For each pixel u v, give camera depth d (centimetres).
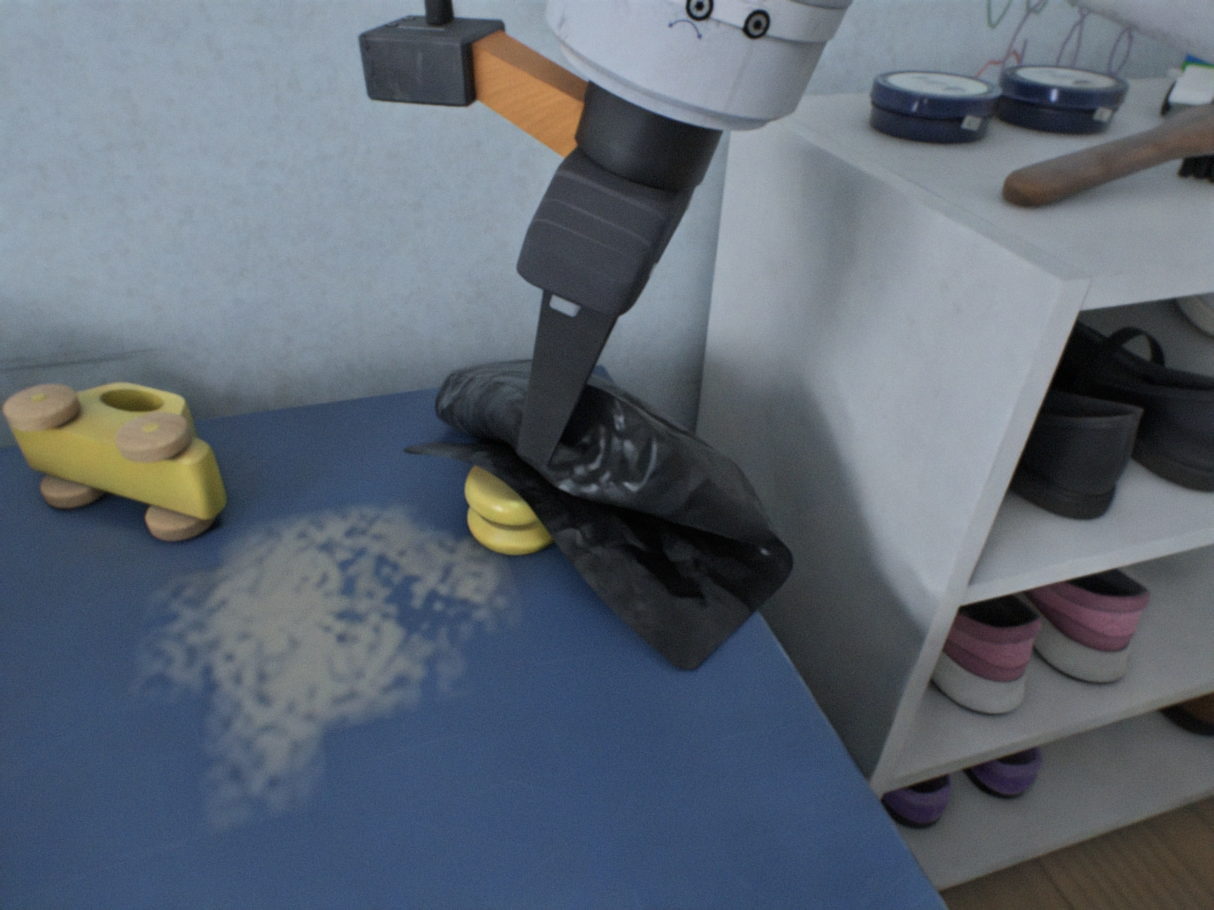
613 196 28.6
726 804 32.0
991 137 52.2
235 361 60.4
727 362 66.8
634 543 41.7
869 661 53.3
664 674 37.1
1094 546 49.6
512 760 33.4
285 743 33.7
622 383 72.2
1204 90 54.9
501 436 43.4
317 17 49.7
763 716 35.4
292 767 32.9
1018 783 75.7
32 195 50.5
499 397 43.9
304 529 44.3
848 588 54.4
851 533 53.0
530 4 52.8
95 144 50.0
